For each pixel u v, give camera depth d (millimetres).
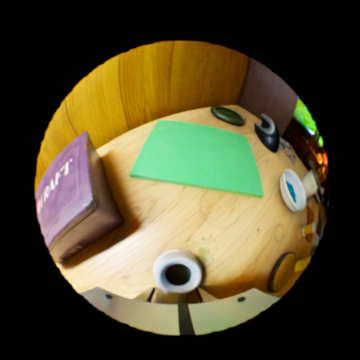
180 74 198
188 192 172
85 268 94
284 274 87
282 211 164
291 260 99
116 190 164
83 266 94
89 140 122
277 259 119
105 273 101
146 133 234
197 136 221
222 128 267
